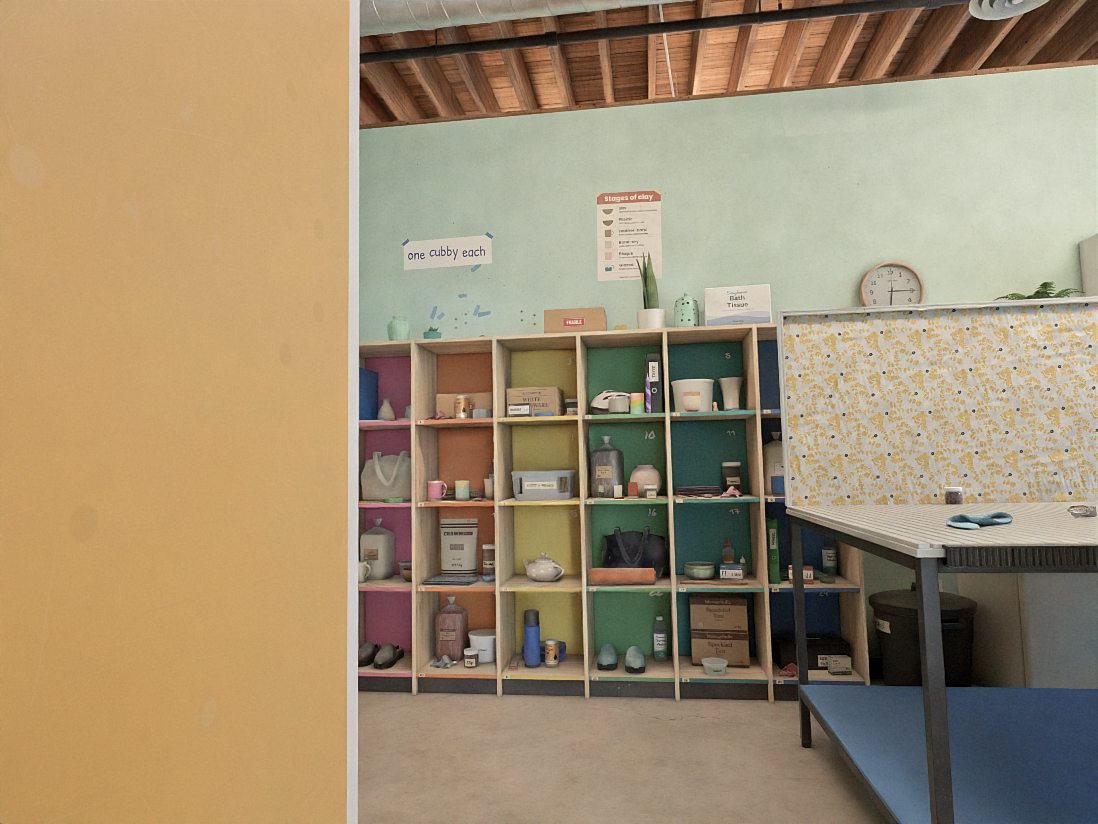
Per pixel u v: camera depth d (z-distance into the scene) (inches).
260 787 15.51
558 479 145.87
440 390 150.82
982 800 67.95
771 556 128.86
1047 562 55.25
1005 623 114.50
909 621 117.06
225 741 14.31
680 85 193.59
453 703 126.21
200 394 13.88
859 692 100.11
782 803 86.82
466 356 150.66
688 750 103.40
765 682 123.35
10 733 9.57
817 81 184.09
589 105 152.59
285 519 16.94
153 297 12.64
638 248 147.92
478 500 135.41
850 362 108.78
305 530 17.90
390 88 177.40
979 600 123.40
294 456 17.47
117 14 11.99
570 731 111.76
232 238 15.13
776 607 138.08
